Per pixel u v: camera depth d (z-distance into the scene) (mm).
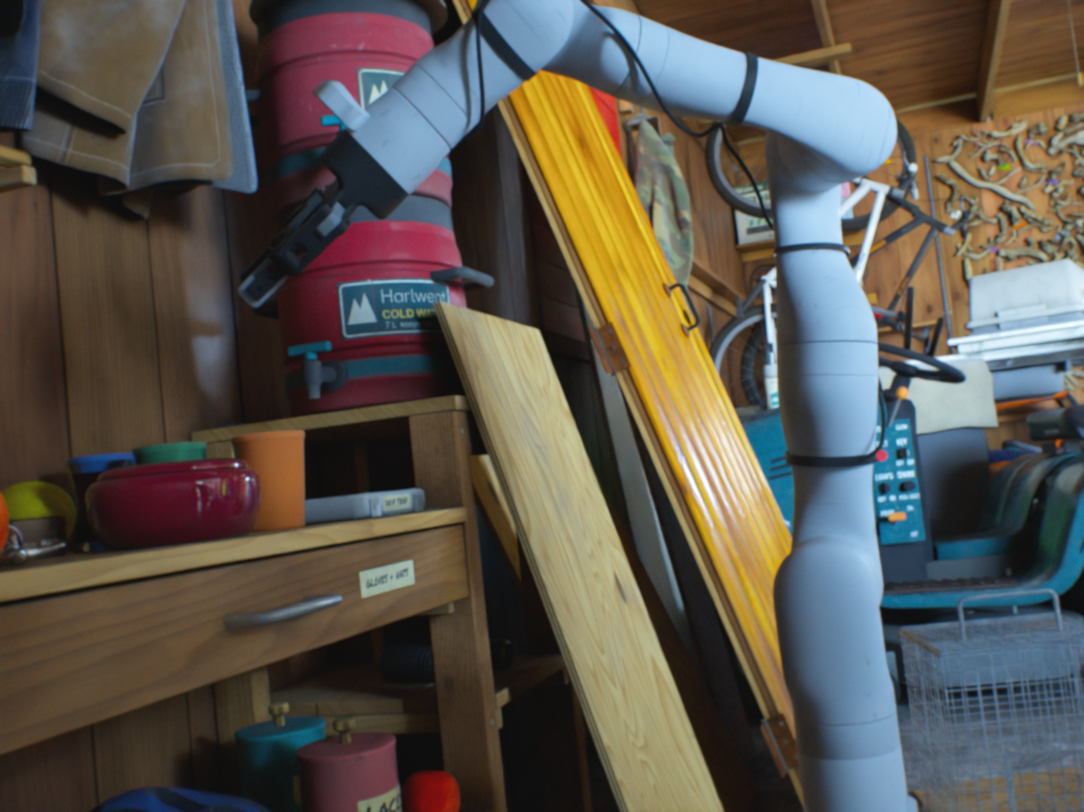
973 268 6408
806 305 990
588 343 2962
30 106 1164
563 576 1422
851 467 1010
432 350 1458
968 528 3945
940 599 2944
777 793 2347
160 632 809
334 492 1791
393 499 1272
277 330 1731
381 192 886
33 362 1244
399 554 1182
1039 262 6268
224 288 1611
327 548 1046
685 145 5462
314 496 1774
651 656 1627
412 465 2124
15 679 679
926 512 3265
